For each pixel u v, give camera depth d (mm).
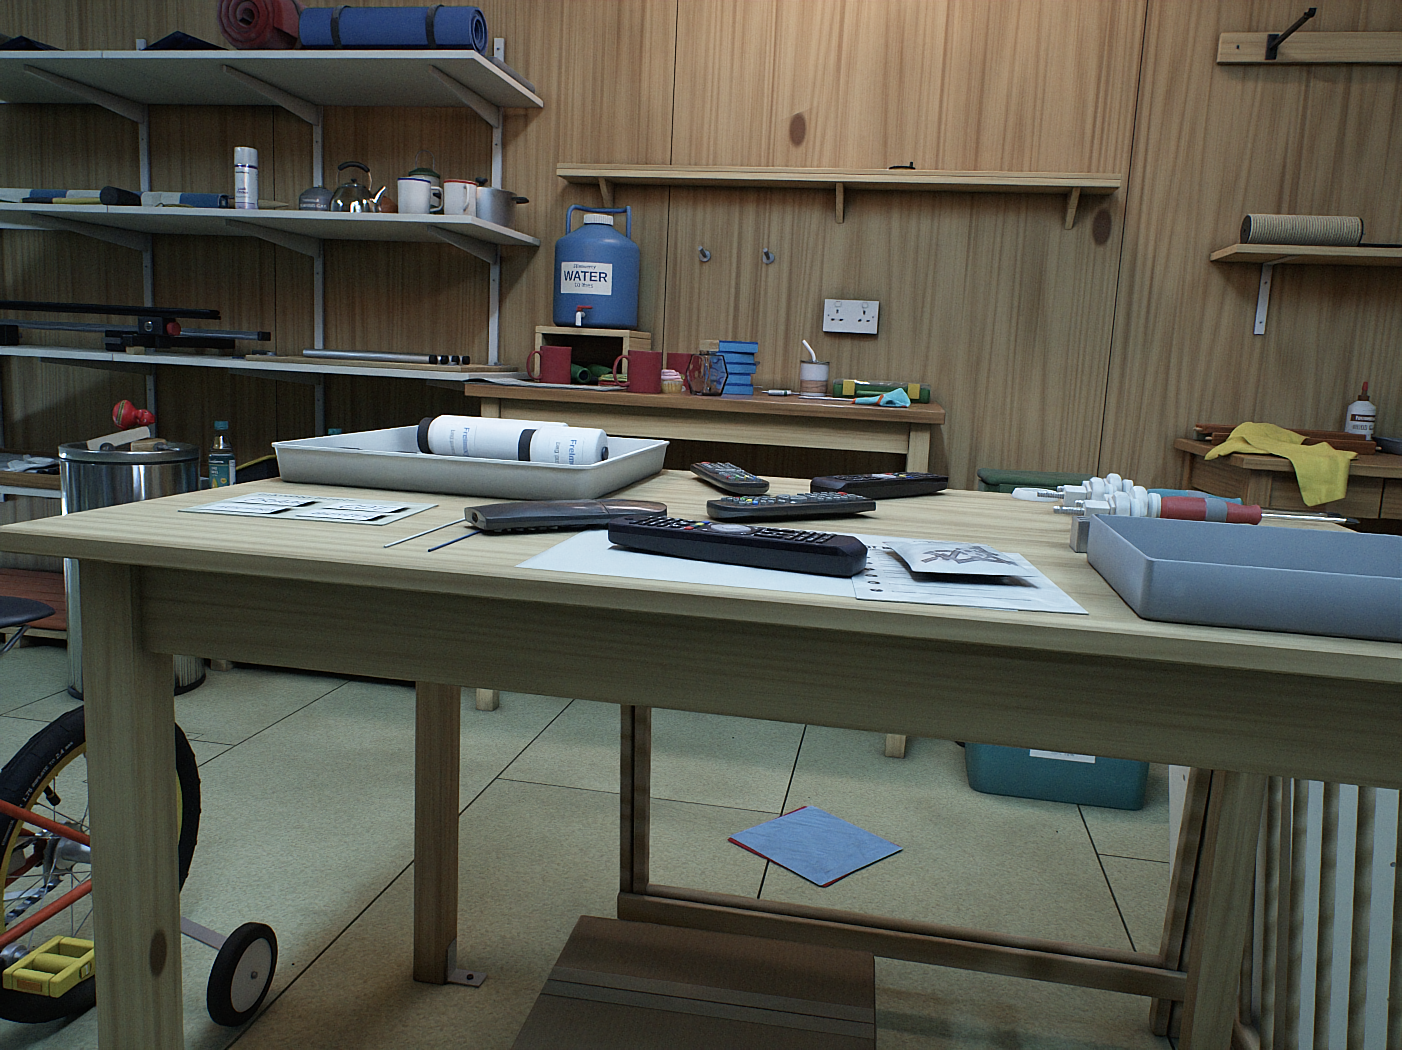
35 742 1266
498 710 2580
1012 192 2754
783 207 2875
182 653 812
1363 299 2646
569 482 1024
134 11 3141
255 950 1361
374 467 1060
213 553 738
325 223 2695
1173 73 2654
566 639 752
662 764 2293
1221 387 2735
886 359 2881
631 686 748
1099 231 2737
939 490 1256
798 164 2852
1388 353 2653
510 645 761
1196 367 2740
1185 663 630
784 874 1830
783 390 2711
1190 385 2748
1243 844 1238
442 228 2673
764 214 2887
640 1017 1081
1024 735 702
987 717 705
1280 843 1322
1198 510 1107
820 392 2757
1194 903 1371
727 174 2766
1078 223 2743
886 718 718
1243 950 1381
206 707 2500
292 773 2148
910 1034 1409
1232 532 837
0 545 770
